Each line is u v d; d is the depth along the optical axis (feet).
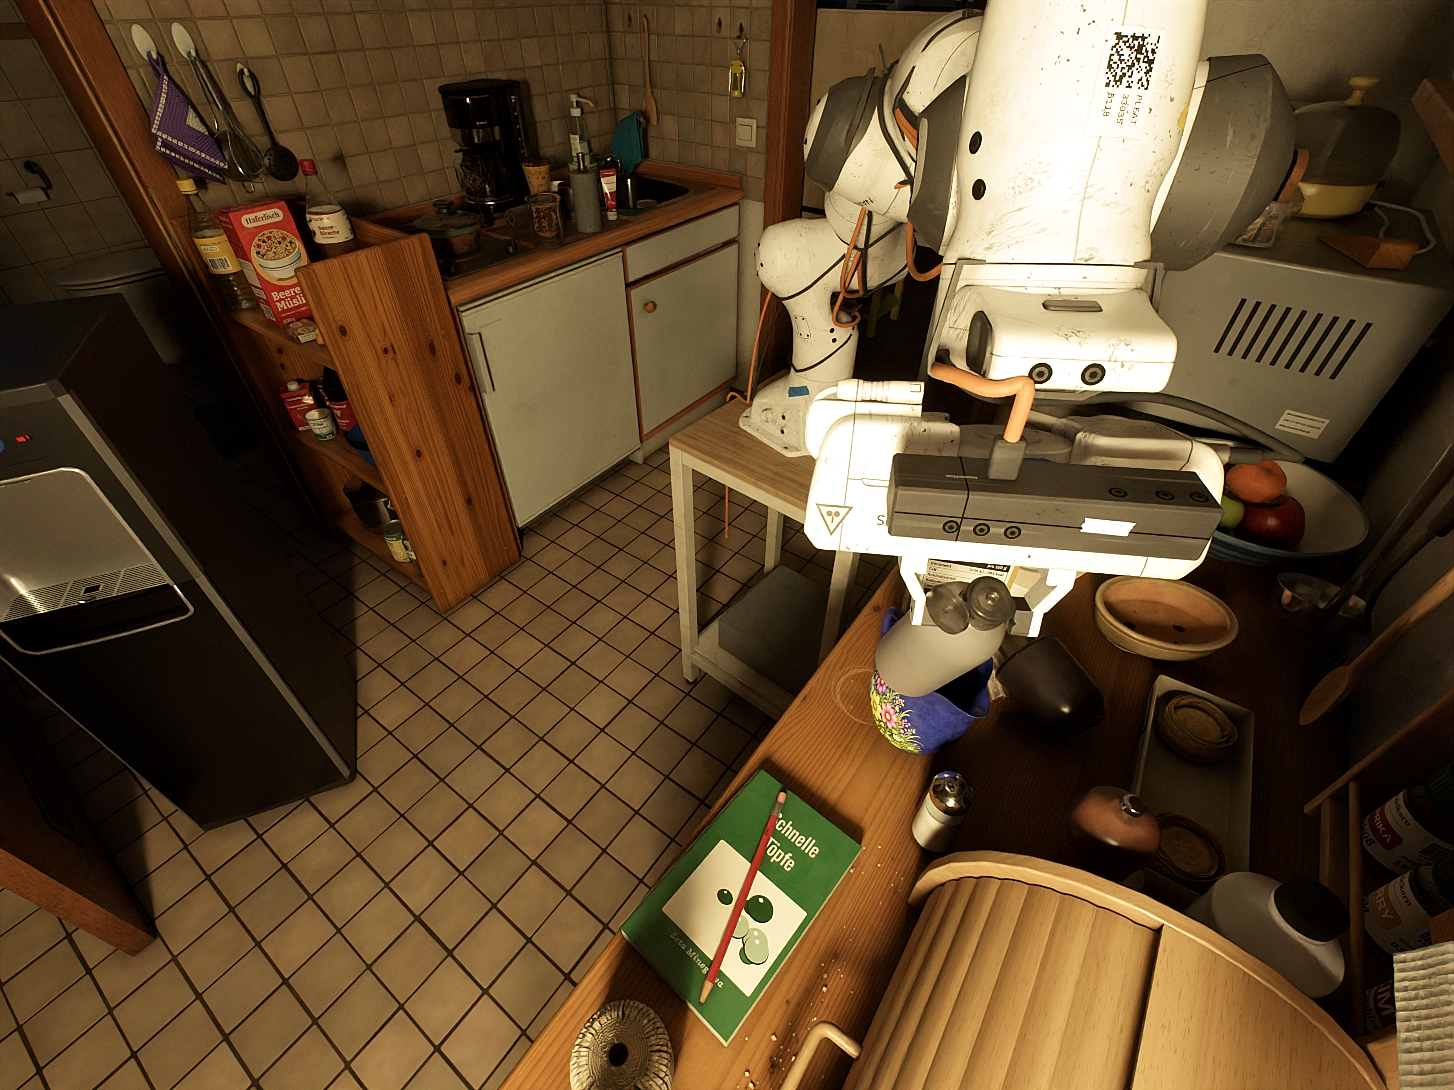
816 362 3.568
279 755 4.445
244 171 5.175
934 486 0.867
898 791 1.982
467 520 6.061
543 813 4.810
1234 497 2.701
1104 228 0.851
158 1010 3.891
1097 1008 1.135
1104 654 2.384
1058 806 1.947
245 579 4.017
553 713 5.459
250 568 4.135
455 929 4.225
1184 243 1.104
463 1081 3.649
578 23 7.151
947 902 1.490
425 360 5.075
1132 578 2.505
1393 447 2.880
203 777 4.298
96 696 3.645
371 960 4.092
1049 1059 1.096
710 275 7.747
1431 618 2.005
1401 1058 0.759
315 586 6.580
